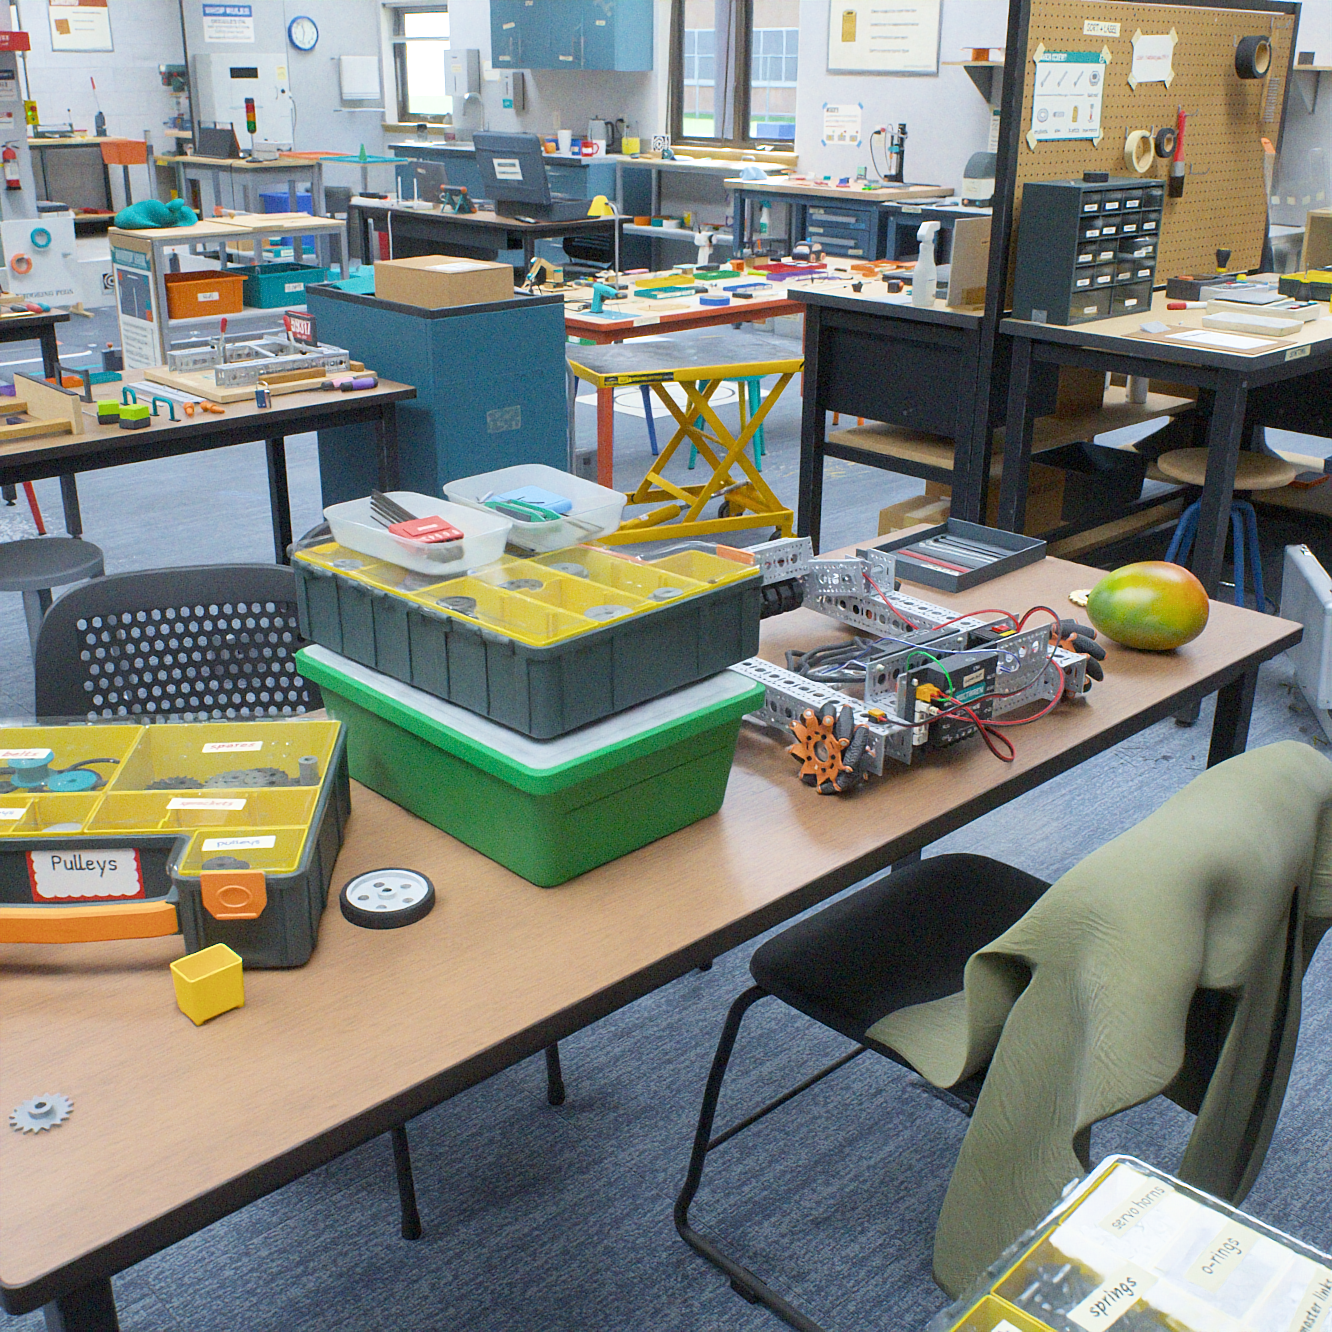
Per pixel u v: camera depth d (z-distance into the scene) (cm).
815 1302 190.8
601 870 145.9
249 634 218.0
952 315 372.2
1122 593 196.9
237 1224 202.9
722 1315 188.7
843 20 848.7
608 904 140.0
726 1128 222.2
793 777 165.2
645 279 586.1
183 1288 192.0
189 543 489.1
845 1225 203.7
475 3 1080.3
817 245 657.7
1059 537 413.3
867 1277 194.9
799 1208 206.7
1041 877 291.6
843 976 178.9
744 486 488.0
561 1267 196.2
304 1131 109.9
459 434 374.5
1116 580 198.4
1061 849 302.1
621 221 757.6
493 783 141.3
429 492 378.4
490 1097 228.5
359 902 138.0
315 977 128.5
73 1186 104.2
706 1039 242.5
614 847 146.6
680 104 976.1
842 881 147.8
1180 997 137.7
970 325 369.0
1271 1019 153.7
